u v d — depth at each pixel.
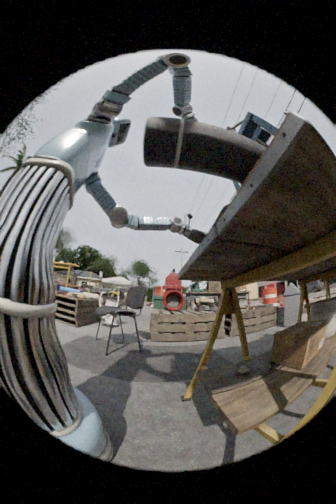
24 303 0.119
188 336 1.753
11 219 0.111
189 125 0.146
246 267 0.455
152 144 0.167
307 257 0.222
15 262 0.109
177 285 2.510
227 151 0.170
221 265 0.438
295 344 0.284
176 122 0.144
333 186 0.053
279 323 2.023
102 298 7.072
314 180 0.069
